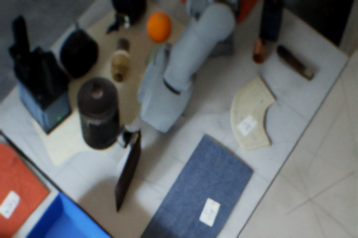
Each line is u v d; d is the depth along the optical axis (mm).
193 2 1239
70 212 1145
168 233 1166
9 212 1153
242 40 1370
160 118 1140
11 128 1232
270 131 1280
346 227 911
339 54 1383
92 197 1186
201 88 1307
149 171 1218
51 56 1063
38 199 1170
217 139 1260
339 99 1003
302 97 1322
